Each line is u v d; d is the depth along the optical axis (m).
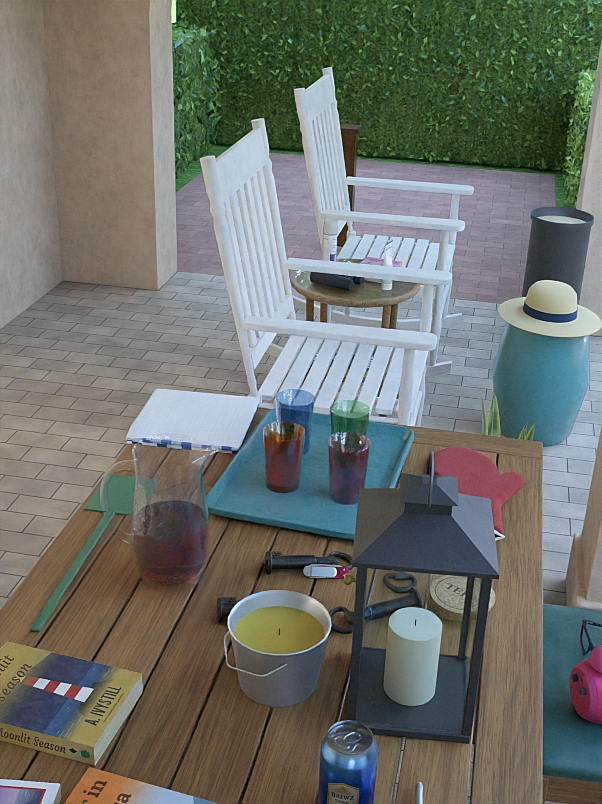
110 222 4.859
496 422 2.666
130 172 4.733
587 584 2.568
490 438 2.093
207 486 1.889
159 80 4.632
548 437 3.608
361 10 7.256
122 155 4.706
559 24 7.018
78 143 4.725
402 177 7.152
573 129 7.174
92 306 4.744
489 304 4.927
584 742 1.726
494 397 2.643
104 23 4.467
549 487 3.390
